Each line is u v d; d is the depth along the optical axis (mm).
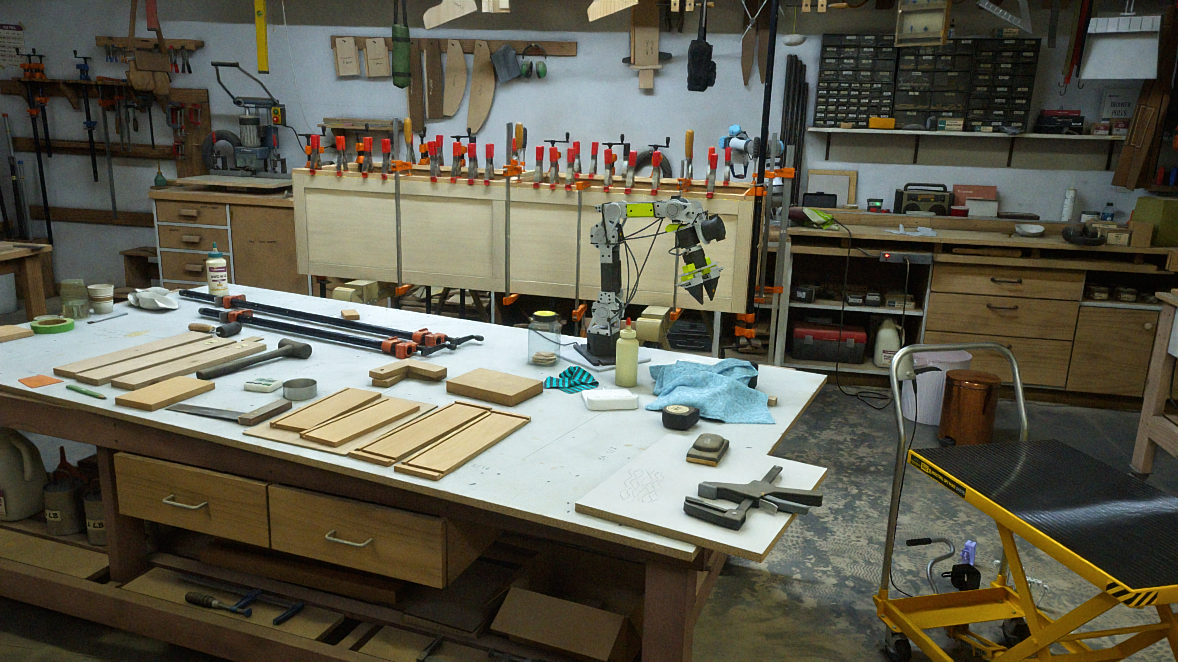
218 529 2150
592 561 2299
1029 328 4667
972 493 2149
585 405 2330
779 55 5177
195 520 2170
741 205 3451
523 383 2389
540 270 3738
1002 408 4716
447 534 1937
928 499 3591
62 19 5996
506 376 2444
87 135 6171
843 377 5007
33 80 5963
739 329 3580
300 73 5767
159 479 2181
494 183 3693
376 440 2020
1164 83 4417
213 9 5776
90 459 3127
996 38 4805
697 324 5143
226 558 2434
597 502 1730
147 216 6213
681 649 1837
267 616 2232
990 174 5115
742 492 1735
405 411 2192
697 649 2560
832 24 5083
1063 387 4725
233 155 5998
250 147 5602
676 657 1846
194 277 5504
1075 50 4436
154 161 6121
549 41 5392
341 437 2016
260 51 5096
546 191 3643
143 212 6233
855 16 5051
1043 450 2409
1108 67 4344
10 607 2683
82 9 5951
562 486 1841
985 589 2655
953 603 2637
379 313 3228
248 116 5553
